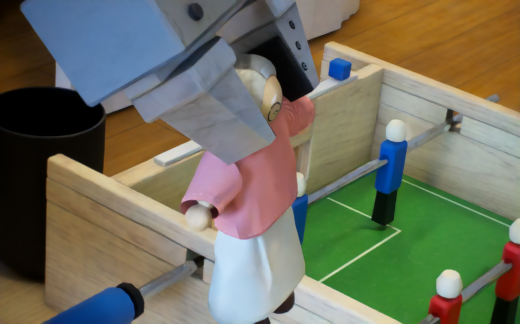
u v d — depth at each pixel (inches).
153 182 33.31
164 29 17.55
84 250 33.56
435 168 40.95
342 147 40.57
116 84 18.22
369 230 38.36
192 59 18.43
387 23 117.85
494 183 39.80
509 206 39.73
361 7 120.73
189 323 32.00
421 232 38.59
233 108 18.97
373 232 38.28
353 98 40.02
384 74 40.99
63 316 27.98
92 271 33.64
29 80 99.16
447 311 30.13
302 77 21.02
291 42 21.03
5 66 100.91
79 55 18.21
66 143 33.94
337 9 113.05
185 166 34.19
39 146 33.76
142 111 18.82
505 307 33.47
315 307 29.27
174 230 31.27
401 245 37.80
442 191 41.00
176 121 19.08
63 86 91.12
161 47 17.70
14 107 36.17
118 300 28.84
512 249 32.71
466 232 38.88
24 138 33.68
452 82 107.61
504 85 108.23
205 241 30.74
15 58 102.42
